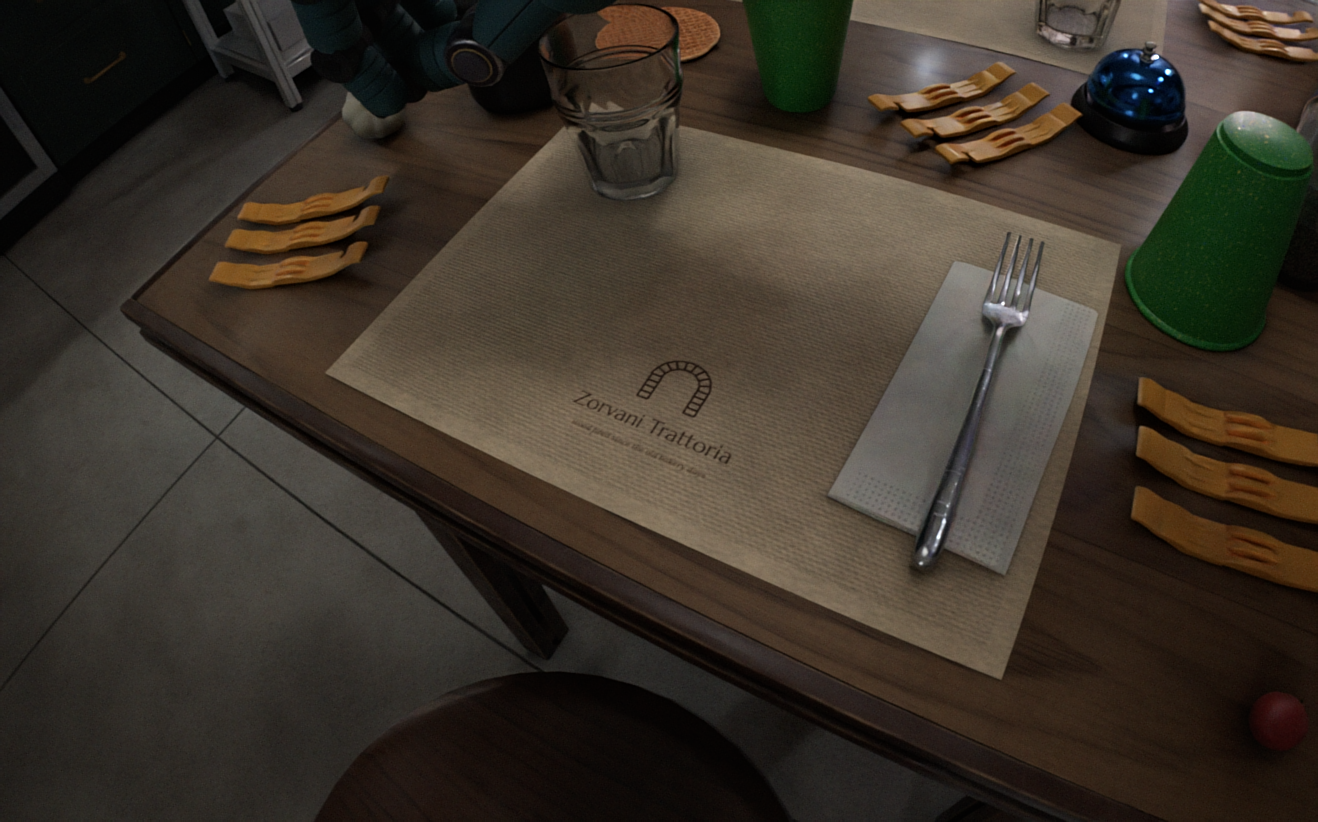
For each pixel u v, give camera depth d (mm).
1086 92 484
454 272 457
